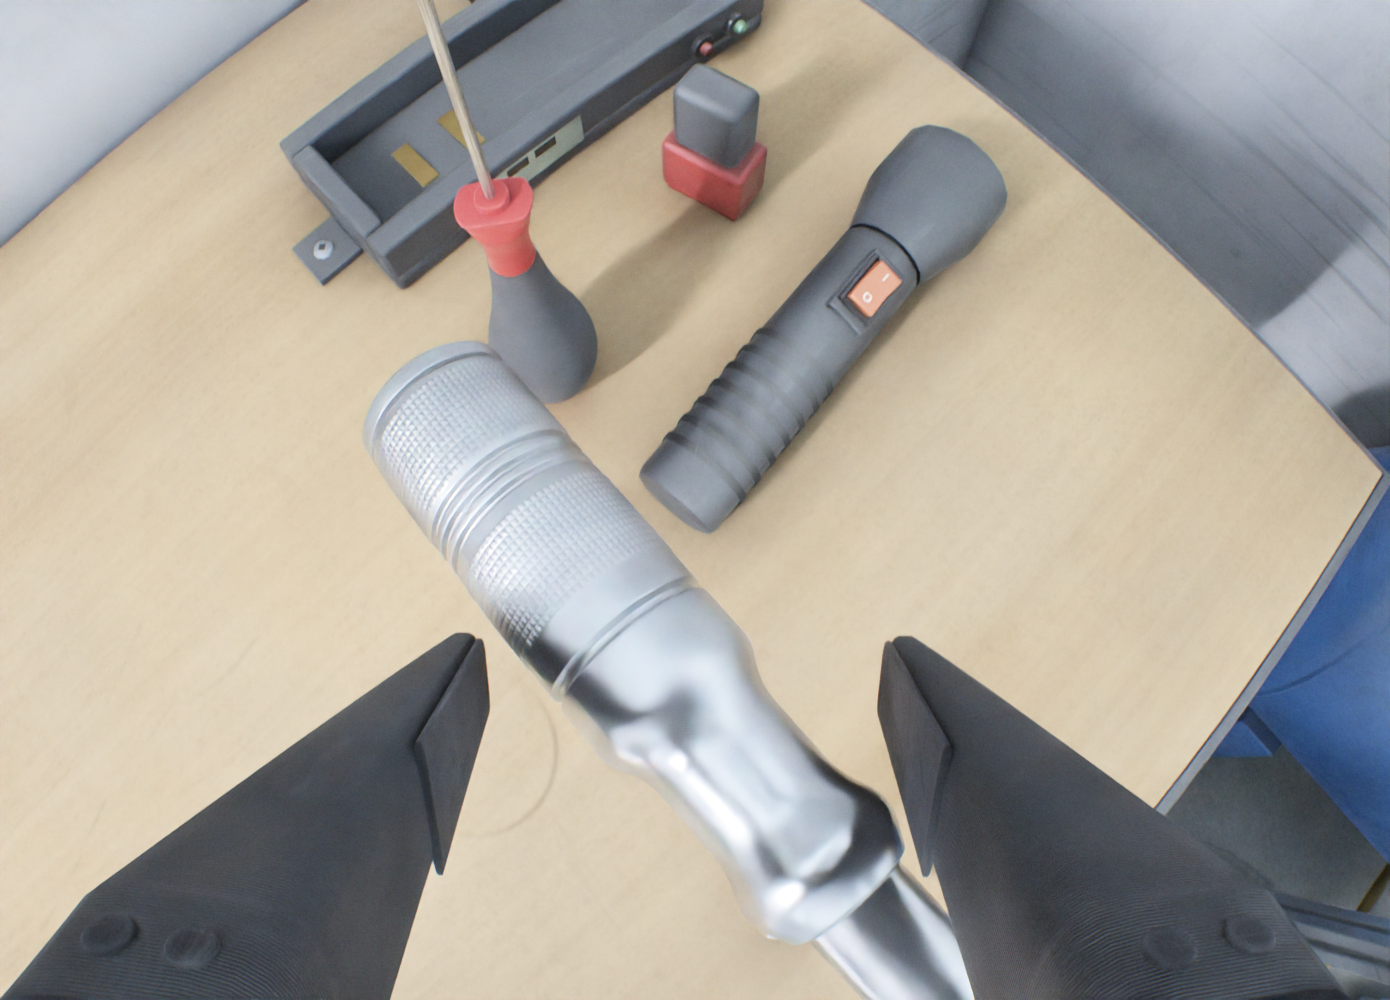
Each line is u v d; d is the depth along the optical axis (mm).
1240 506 323
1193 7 815
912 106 367
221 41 366
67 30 302
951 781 96
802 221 349
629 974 276
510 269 239
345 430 323
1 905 271
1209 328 343
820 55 373
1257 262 1000
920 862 103
